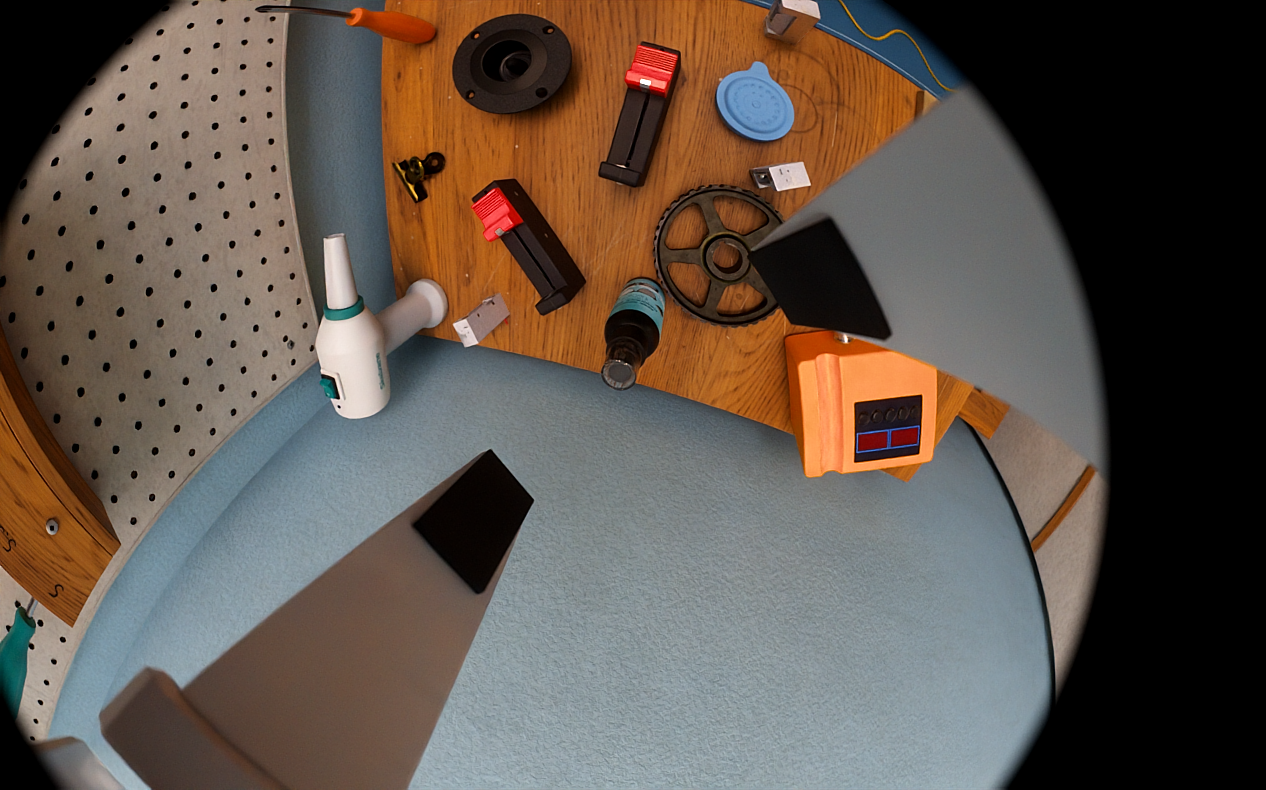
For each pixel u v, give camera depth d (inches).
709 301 10.25
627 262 11.09
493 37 5.42
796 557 10.16
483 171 10.24
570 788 5.84
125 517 5.62
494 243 12.20
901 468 10.86
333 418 14.03
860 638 7.72
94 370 4.01
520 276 12.85
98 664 4.08
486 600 2.32
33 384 2.11
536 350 14.93
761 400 12.45
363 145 10.30
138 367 5.40
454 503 2.51
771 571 9.85
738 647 8.19
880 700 5.97
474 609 2.20
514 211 9.45
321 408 14.48
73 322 2.95
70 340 3.01
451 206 11.55
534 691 7.58
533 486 12.05
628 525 11.11
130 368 5.15
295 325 10.72
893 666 6.65
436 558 2.21
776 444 14.20
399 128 9.48
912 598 8.29
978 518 10.73
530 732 6.84
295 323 10.69
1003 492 12.41
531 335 14.51
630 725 6.94
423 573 2.06
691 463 13.11
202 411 8.00
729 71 5.11
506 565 10.01
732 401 13.04
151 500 6.61
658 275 10.20
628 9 4.46
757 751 5.98
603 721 7.04
